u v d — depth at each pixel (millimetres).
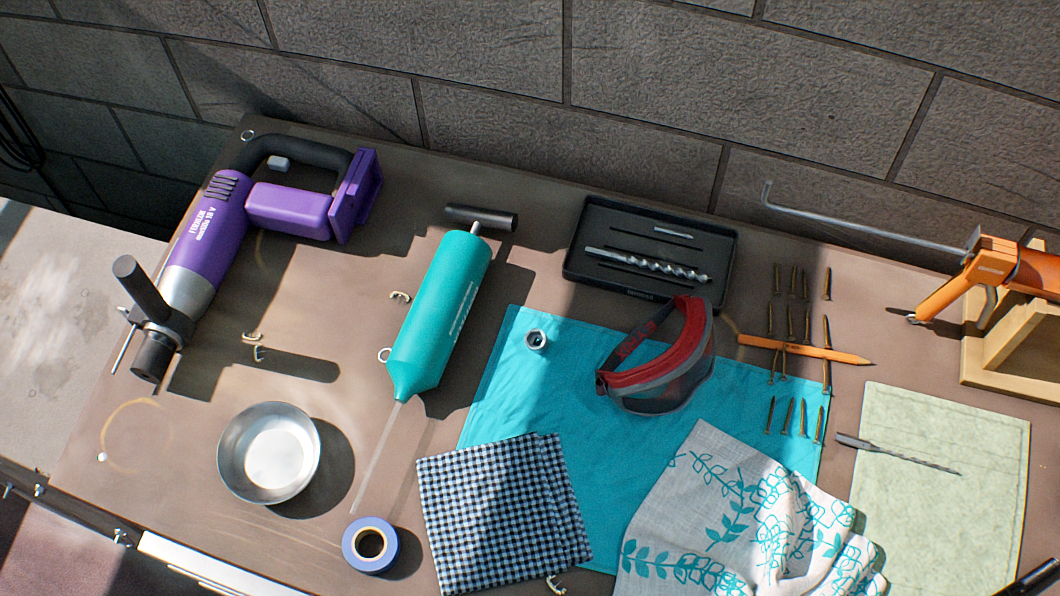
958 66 818
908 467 950
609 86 1017
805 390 1005
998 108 844
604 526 934
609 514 941
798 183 1059
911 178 983
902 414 982
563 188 1158
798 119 965
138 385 1032
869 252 1126
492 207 1146
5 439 1123
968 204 985
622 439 983
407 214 1145
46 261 1272
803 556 895
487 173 1174
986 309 964
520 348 1043
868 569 880
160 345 996
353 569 919
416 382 978
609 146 1112
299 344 1055
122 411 1015
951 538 905
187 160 1465
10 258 1278
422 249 1117
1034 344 1008
